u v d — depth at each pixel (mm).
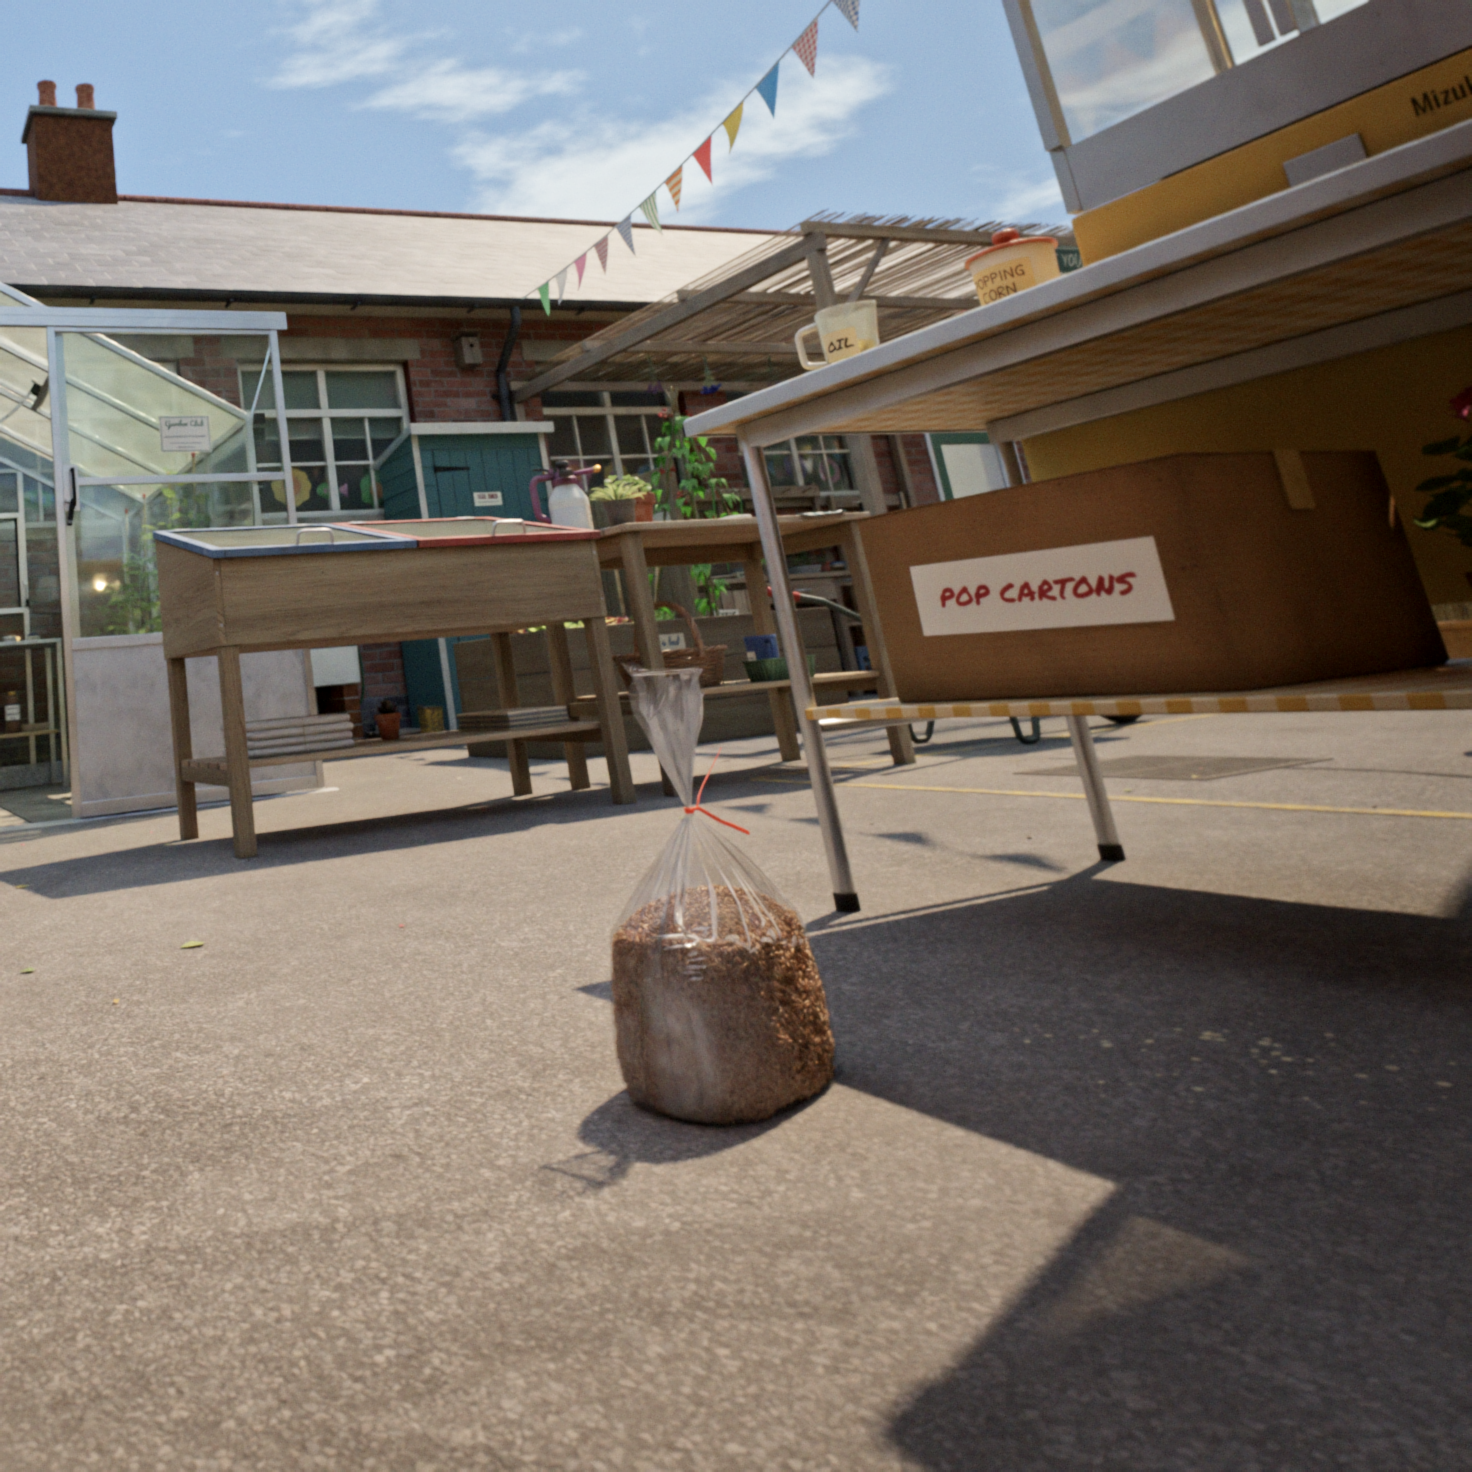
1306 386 1570
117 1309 709
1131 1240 679
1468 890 1386
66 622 4136
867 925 1489
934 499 9184
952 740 3928
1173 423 1728
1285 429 1595
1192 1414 528
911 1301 638
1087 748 1779
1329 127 1063
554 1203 795
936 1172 788
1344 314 1417
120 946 1797
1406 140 1010
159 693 4185
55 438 4302
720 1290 667
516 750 3491
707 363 8175
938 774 3018
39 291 6857
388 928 1745
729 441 8695
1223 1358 565
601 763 4325
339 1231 784
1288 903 1404
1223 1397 537
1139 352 1518
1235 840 1811
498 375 8109
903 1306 634
